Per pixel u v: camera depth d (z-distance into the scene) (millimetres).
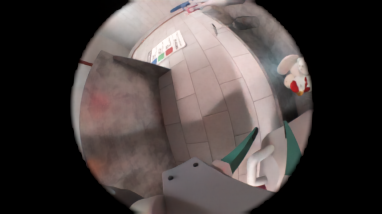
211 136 245
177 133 303
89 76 66
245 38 181
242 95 212
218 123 239
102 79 108
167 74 357
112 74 141
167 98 340
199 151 256
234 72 226
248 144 73
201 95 273
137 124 205
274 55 130
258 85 188
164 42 410
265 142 97
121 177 79
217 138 235
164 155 257
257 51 165
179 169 60
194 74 292
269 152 66
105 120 108
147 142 215
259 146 167
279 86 133
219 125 237
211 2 98
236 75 223
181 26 380
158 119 306
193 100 284
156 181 161
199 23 312
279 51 97
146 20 571
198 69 286
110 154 88
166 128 330
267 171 61
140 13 396
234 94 224
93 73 77
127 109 184
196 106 277
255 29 135
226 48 240
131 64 211
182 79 314
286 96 118
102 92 109
